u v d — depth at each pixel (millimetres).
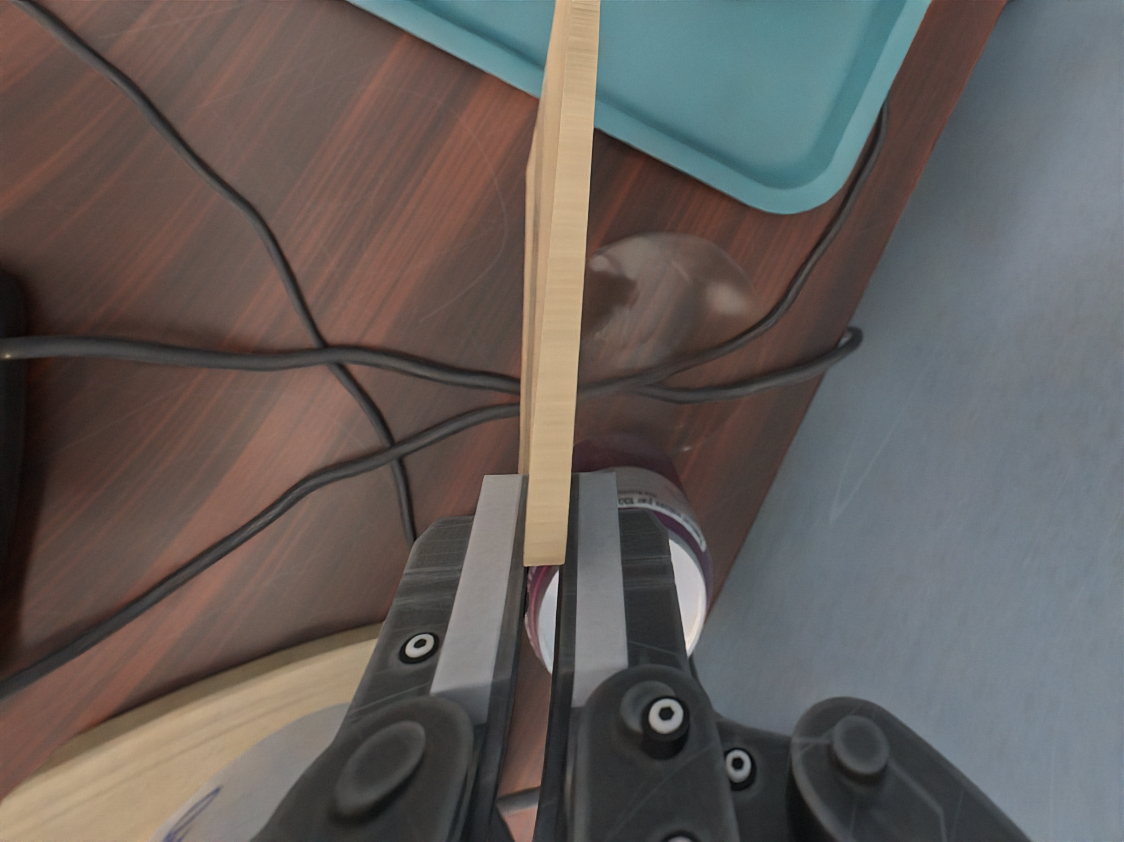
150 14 325
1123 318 341
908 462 436
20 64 316
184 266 323
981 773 290
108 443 315
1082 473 316
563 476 77
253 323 328
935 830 63
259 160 332
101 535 315
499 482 101
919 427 444
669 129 372
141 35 324
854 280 403
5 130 314
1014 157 508
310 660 316
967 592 341
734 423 382
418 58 351
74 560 313
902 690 346
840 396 560
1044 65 539
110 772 303
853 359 572
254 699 311
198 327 323
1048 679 282
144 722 307
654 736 65
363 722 66
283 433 329
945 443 413
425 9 324
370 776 61
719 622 549
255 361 316
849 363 574
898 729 70
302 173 336
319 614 330
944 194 576
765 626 487
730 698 480
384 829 60
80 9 320
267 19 335
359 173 342
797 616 458
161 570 318
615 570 87
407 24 321
